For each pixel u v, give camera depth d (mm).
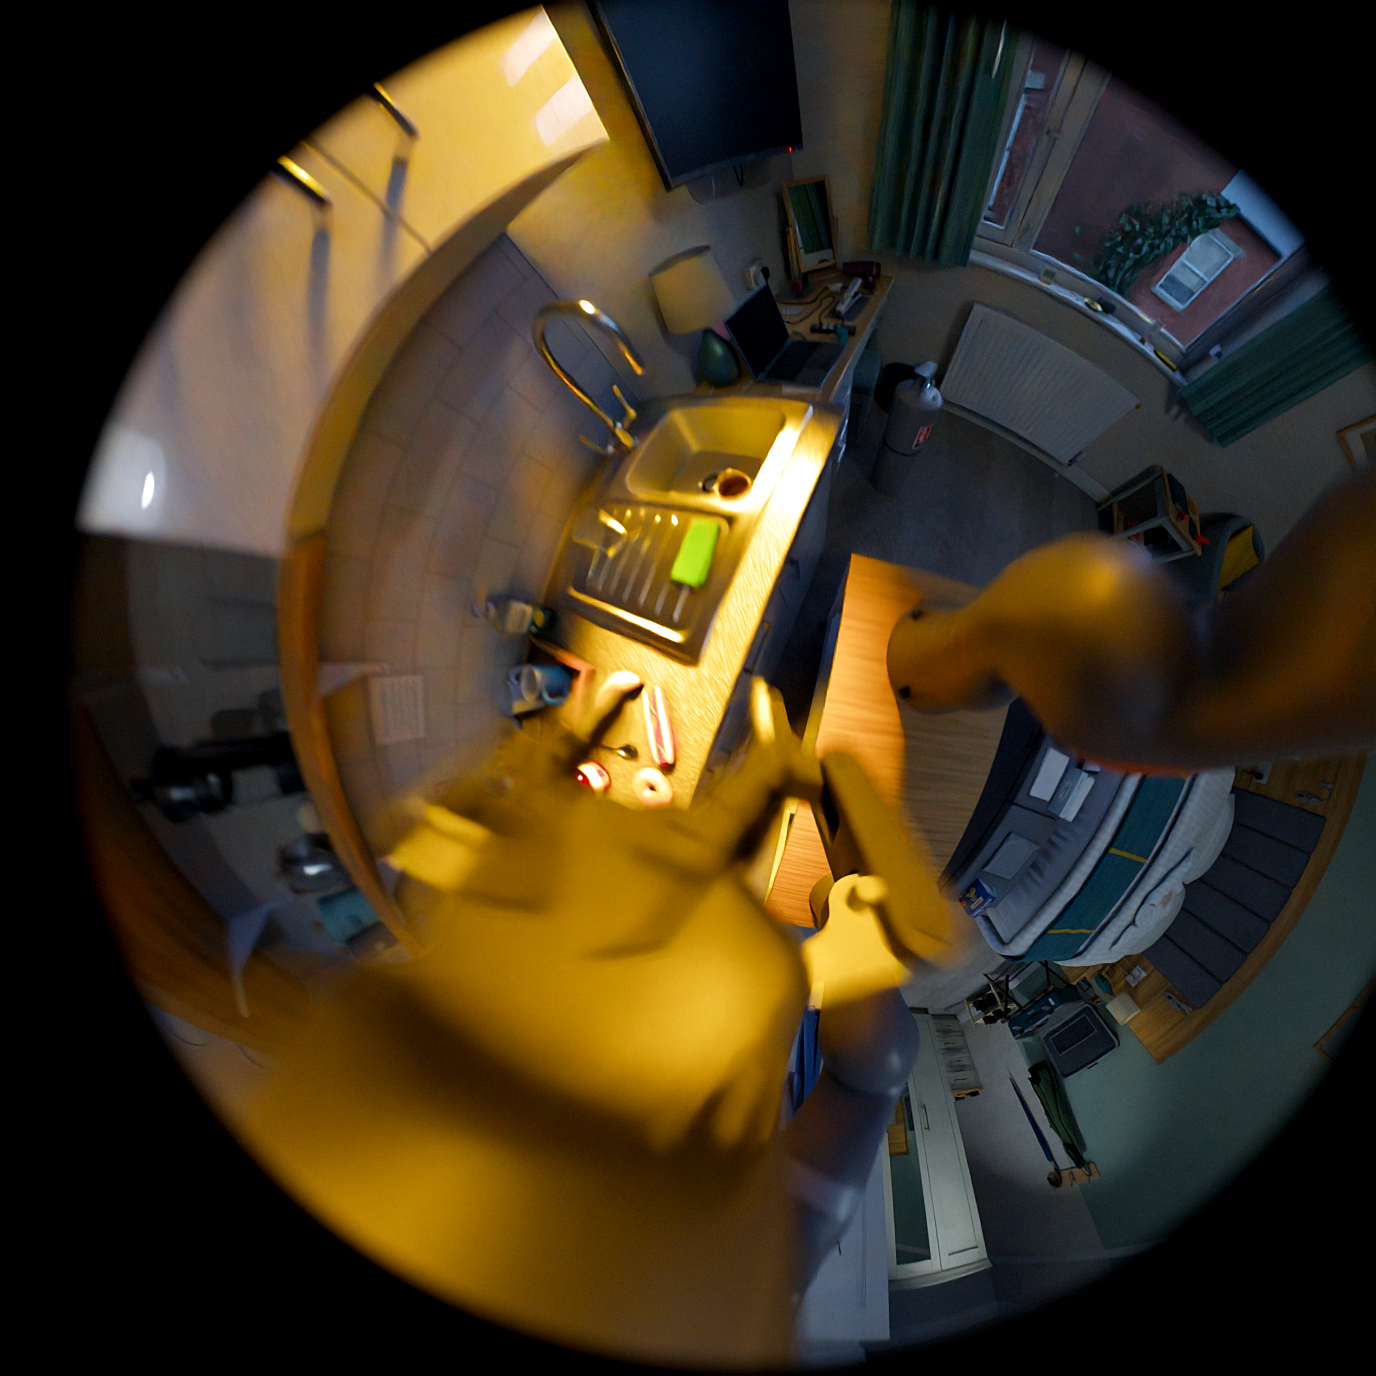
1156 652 51
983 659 207
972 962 1060
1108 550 75
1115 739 82
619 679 441
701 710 444
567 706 508
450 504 229
